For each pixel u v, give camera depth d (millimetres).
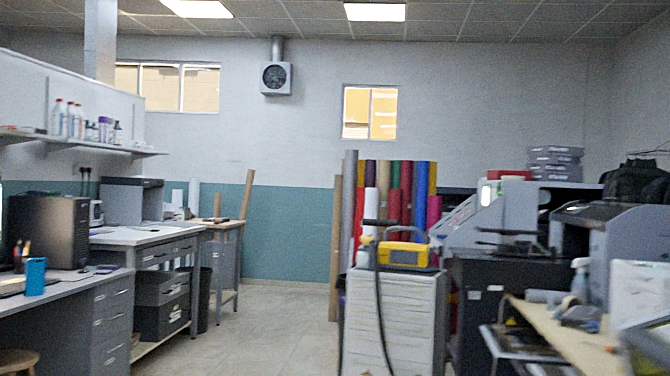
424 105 7140
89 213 3499
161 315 4196
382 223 3780
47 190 3523
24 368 2660
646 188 4999
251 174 7083
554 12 5798
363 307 3504
